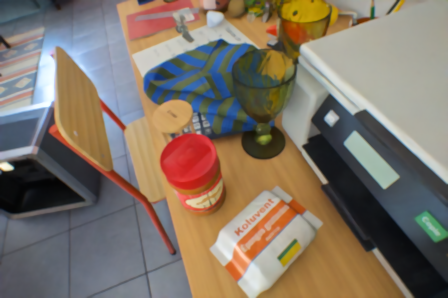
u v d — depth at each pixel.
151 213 0.808
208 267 0.353
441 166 0.216
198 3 0.851
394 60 0.303
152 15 0.836
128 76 1.934
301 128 0.398
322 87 0.338
